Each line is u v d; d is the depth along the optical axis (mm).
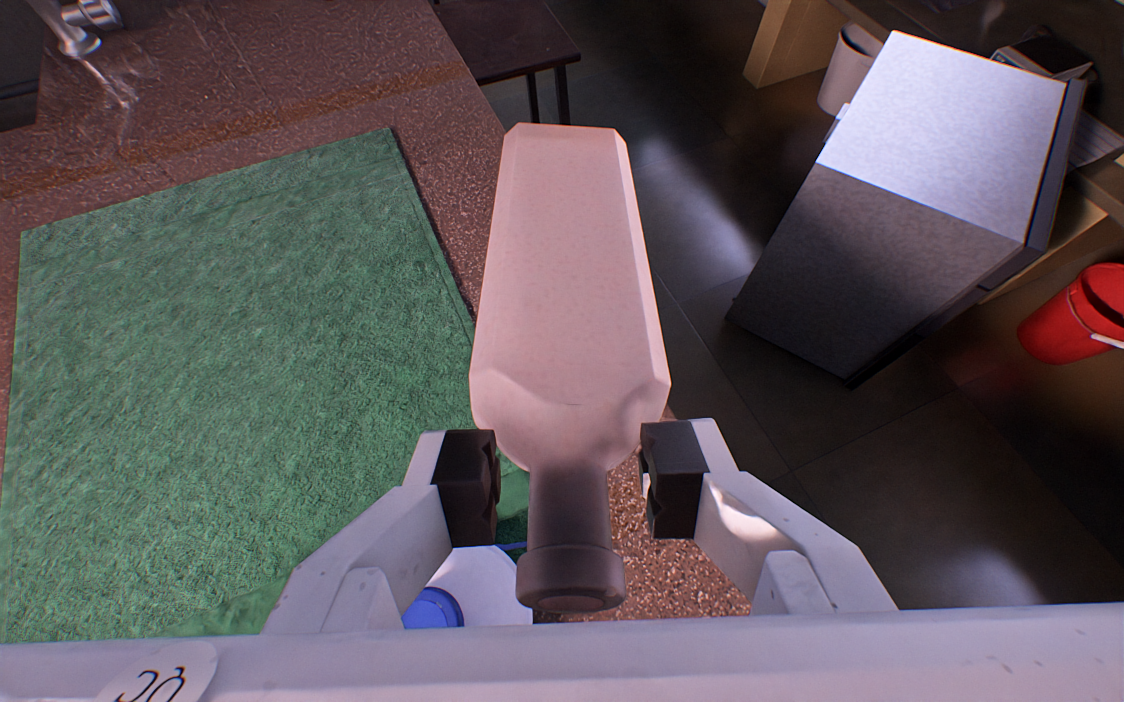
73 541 358
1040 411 1354
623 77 2080
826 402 1370
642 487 101
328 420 401
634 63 2127
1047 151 968
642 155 1851
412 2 711
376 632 54
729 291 1551
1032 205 898
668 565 352
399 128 579
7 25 826
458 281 472
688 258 1615
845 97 1868
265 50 656
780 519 72
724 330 1483
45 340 439
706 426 94
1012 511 1228
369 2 711
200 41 667
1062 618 51
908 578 1157
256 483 377
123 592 341
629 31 2243
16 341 438
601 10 2328
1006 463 1286
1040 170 941
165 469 382
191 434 396
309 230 499
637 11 2322
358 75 629
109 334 441
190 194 524
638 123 1938
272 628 61
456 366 424
